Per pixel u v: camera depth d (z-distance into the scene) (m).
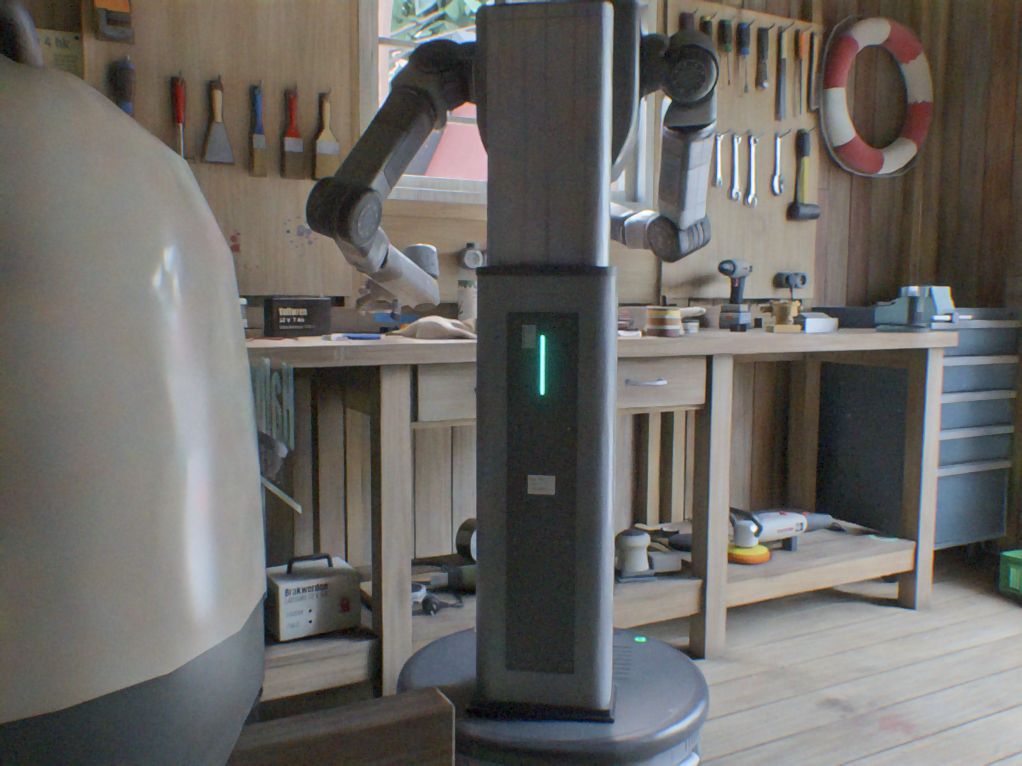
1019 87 3.210
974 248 3.389
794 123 3.170
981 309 3.071
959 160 3.429
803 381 3.205
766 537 2.612
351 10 2.417
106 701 0.258
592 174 1.462
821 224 3.356
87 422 0.252
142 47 2.173
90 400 0.253
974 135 3.370
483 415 1.518
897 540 2.823
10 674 0.240
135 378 0.263
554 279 1.472
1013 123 3.235
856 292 3.476
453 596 2.274
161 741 0.272
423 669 1.730
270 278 2.364
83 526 0.251
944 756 1.930
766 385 3.301
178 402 0.278
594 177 1.463
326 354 1.833
